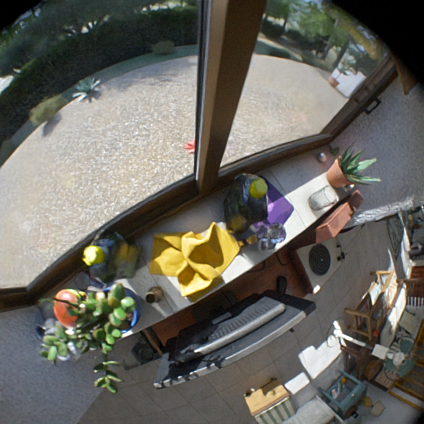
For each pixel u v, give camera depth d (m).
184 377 0.348
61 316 0.347
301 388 1.200
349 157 0.296
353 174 0.365
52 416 0.197
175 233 0.450
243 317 0.470
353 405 0.566
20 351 0.264
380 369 0.661
